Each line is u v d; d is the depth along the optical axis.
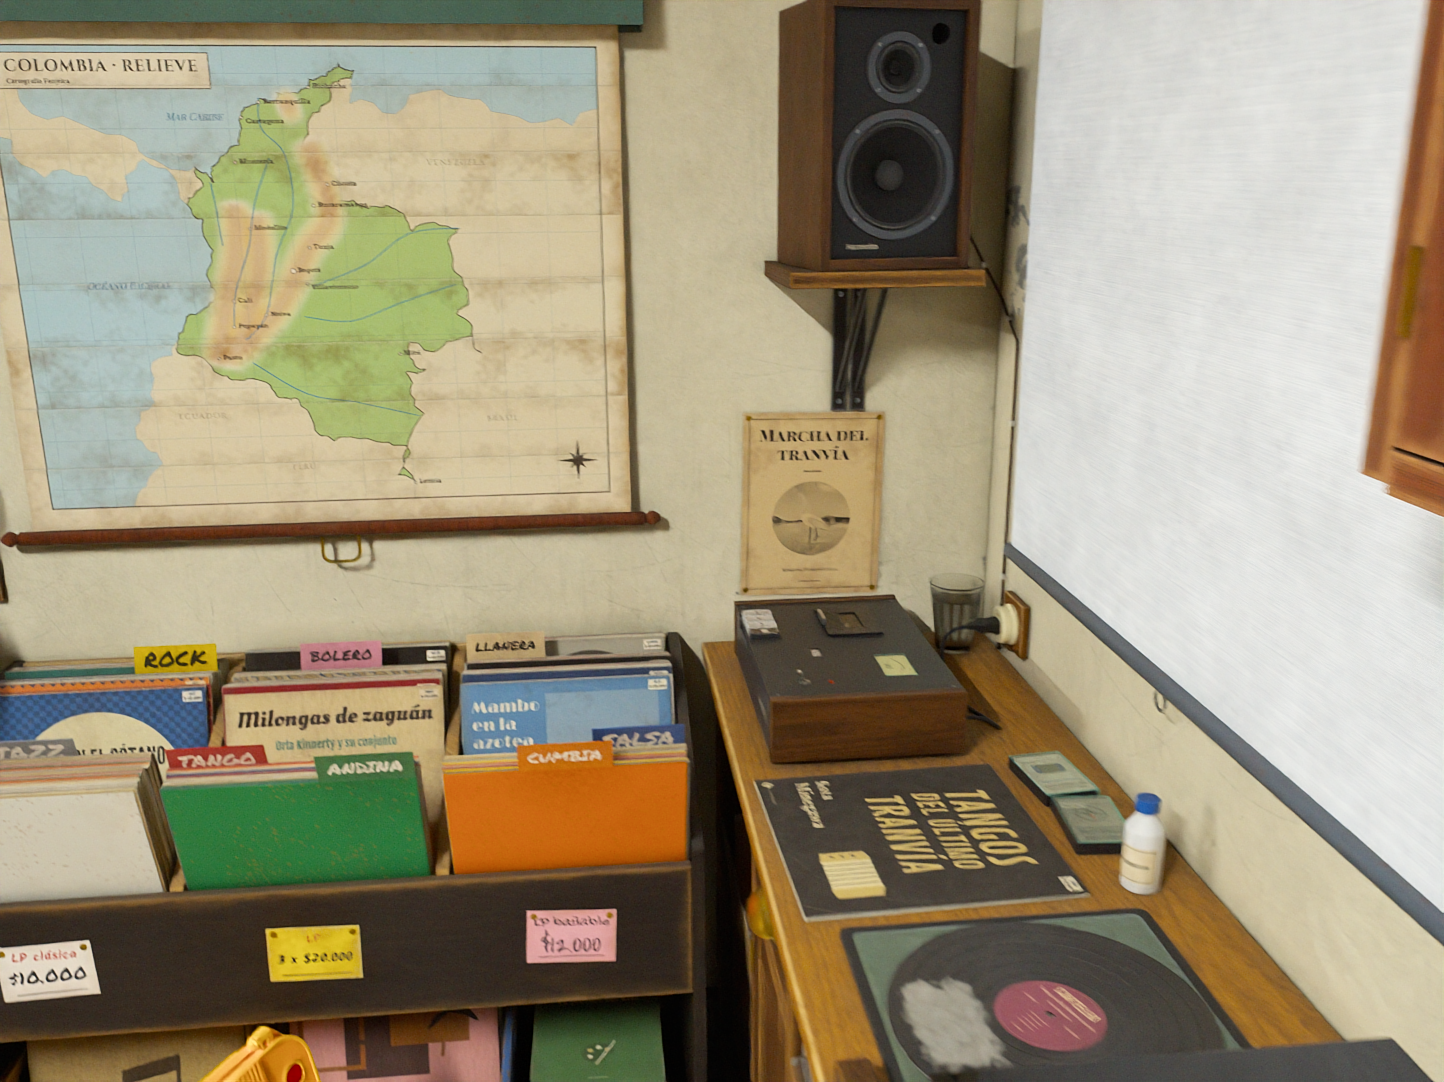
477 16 1.796
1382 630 1.046
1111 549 1.582
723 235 1.987
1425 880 0.998
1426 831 0.995
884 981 1.251
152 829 1.675
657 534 2.112
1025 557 1.884
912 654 1.843
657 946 1.794
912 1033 1.172
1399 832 1.030
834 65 1.704
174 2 1.750
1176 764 1.499
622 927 1.780
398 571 2.081
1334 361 1.103
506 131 1.888
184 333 1.914
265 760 1.660
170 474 1.965
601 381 2.001
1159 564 1.452
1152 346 1.450
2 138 1.817
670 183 1.956
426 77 1.857
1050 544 1.788
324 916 1.725
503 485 2.027
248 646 2.089
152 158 1.844
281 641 2.093
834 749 1.706
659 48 1.900
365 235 1.904
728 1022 2.344
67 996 1.717
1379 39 1.024
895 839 1.515
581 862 1.763
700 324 2.022
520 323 1.964
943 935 1.322
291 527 2.000
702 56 1.910
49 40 1.790
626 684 1.960
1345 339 1.085
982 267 2.046
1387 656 1.040
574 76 1.878
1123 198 1.510
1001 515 2.103
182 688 1.925
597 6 1.810
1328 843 1.192
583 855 1.756
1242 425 1.262
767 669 1.791
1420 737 1.000
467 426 1.996
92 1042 1.952
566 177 1.914
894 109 1.740
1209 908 1.380
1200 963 1.285
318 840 1.689
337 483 1.997
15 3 1.729
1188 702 1.375
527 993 1.793
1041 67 1.744
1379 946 1.120
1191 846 1.469
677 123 1.933
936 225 1.800
